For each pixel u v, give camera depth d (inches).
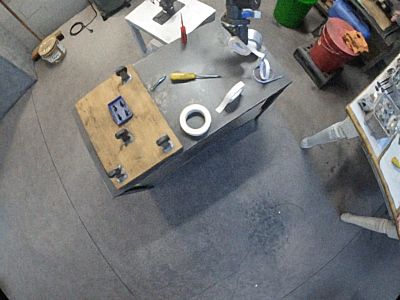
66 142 60.16
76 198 57.75
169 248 55.98
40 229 55.93
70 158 59.46
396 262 52.70
